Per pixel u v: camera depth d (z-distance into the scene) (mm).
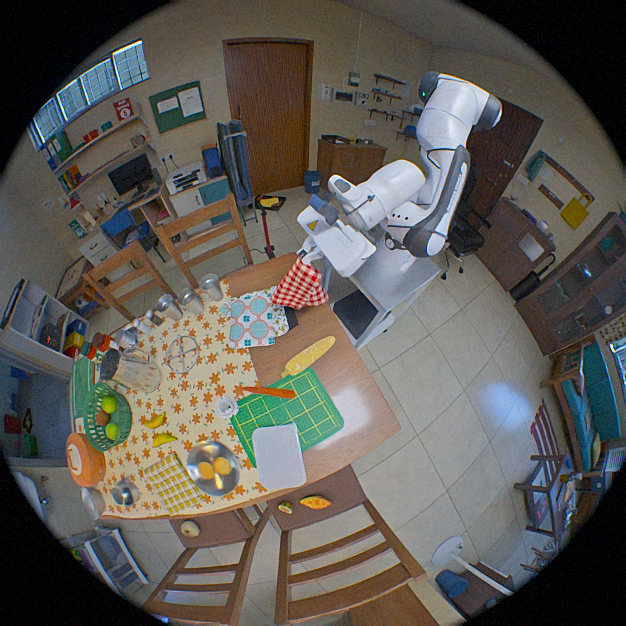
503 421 1043
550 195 843
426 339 1433
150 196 1177
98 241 1065
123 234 1440
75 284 940
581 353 747
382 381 1261
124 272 1529
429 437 1051
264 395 509
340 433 469
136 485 294
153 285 855
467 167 220
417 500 814
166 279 1613
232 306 619
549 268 1215
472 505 705
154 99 656
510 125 788
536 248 1176
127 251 635
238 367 545
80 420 337
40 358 544
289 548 376
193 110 987
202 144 1374
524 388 1176
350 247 316
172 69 491
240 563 280
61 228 850
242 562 287
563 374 878
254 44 607
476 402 1157
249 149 1749
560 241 955
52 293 836
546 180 800
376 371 1296
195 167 1328
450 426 1079
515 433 964
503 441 950
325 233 351
